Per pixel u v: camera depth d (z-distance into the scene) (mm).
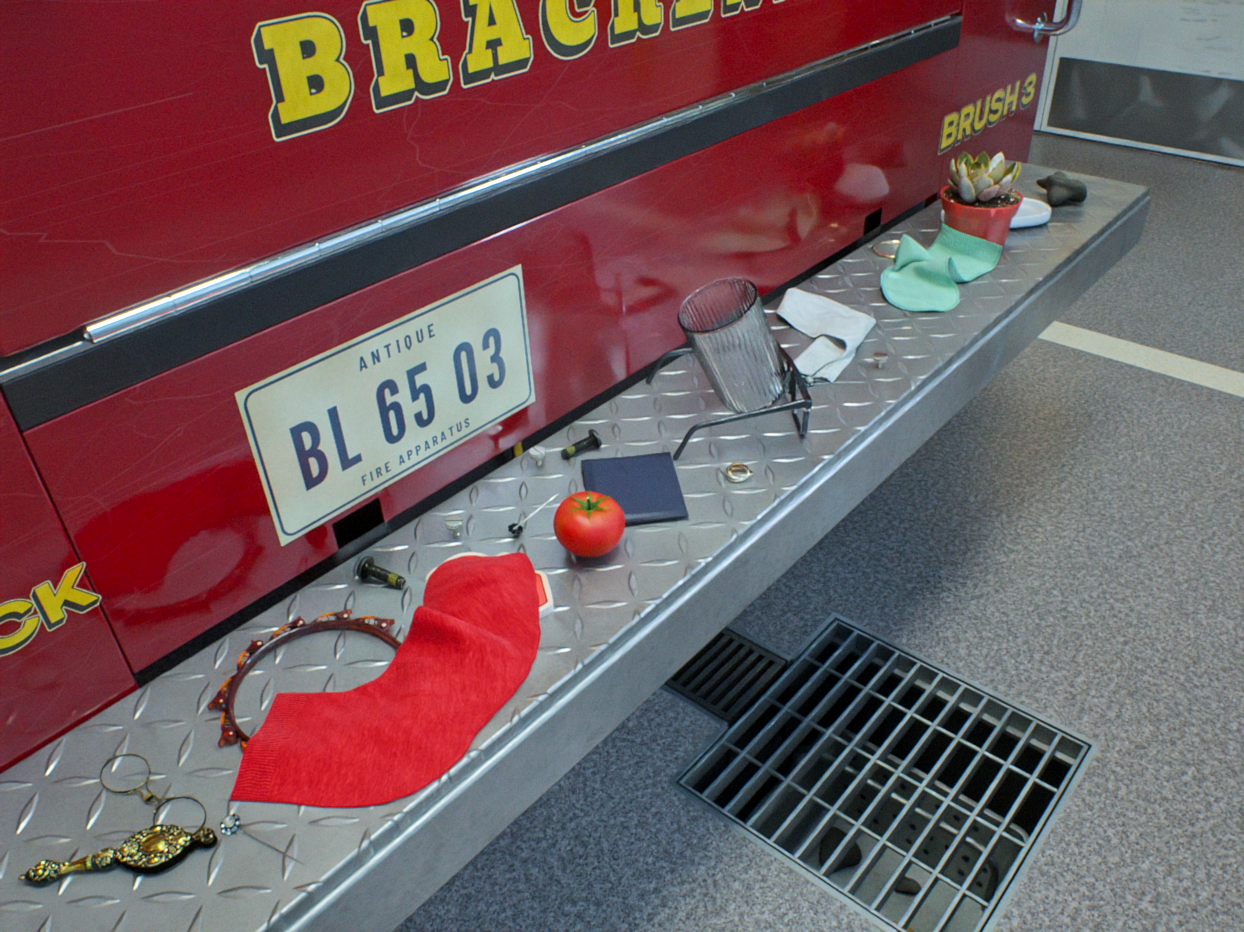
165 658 1453
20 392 570
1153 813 1169
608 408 1000
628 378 1117
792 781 1246
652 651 769
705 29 925
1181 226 2705
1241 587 1489
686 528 832
